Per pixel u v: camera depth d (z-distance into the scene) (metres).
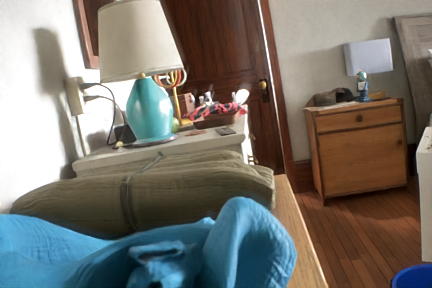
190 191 0.658
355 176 3.030
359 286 1.897
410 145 3.362
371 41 3.041
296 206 0.754
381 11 3.114
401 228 2.429
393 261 2.057
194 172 0.670
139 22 1.061
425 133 1.942
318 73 3.297
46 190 0.711
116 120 1.675
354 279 1.970
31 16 1.059
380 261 2.088
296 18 3.201
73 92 1.234
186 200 0.657
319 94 3.121
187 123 1.533
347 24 3.172
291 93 3.360
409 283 1.431
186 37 3.263
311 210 3.062
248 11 3.033
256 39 3.077
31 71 1.037
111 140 1.585
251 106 3.255
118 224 0.685
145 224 0.682
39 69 1.082
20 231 0.466
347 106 2.898
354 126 2.937
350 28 3.178
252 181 0.640
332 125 2.951
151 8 1.080
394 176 3.000
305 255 0.548
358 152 2.982
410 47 3.046
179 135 1.312
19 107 0.962
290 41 3.253
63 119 1.197
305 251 0.560
